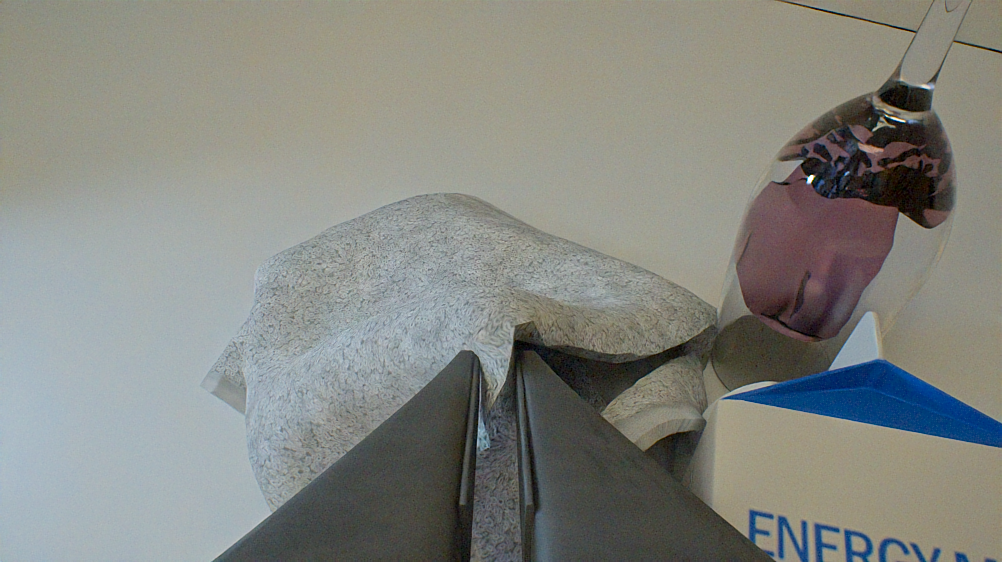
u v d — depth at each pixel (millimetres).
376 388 182
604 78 390
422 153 353
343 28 444
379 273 264
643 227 309
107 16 475
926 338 261
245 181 345
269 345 246
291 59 422
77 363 274
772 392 161
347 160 352
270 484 210
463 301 156
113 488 237
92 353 277
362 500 91
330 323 251
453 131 364
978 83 369
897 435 150
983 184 316
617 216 315
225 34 447
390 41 430
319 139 365
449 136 361
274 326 250
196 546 222
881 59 389
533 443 109
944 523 137
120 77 419
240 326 283
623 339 183
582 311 177
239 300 292
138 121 386
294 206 331
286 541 81
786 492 143
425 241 268
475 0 460
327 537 82
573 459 102
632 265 249
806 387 163
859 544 135
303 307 255
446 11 452
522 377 138
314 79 405
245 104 391
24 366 275
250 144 366
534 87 387
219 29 452
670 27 424
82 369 272
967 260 286
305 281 261
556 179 334
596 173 335
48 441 251
